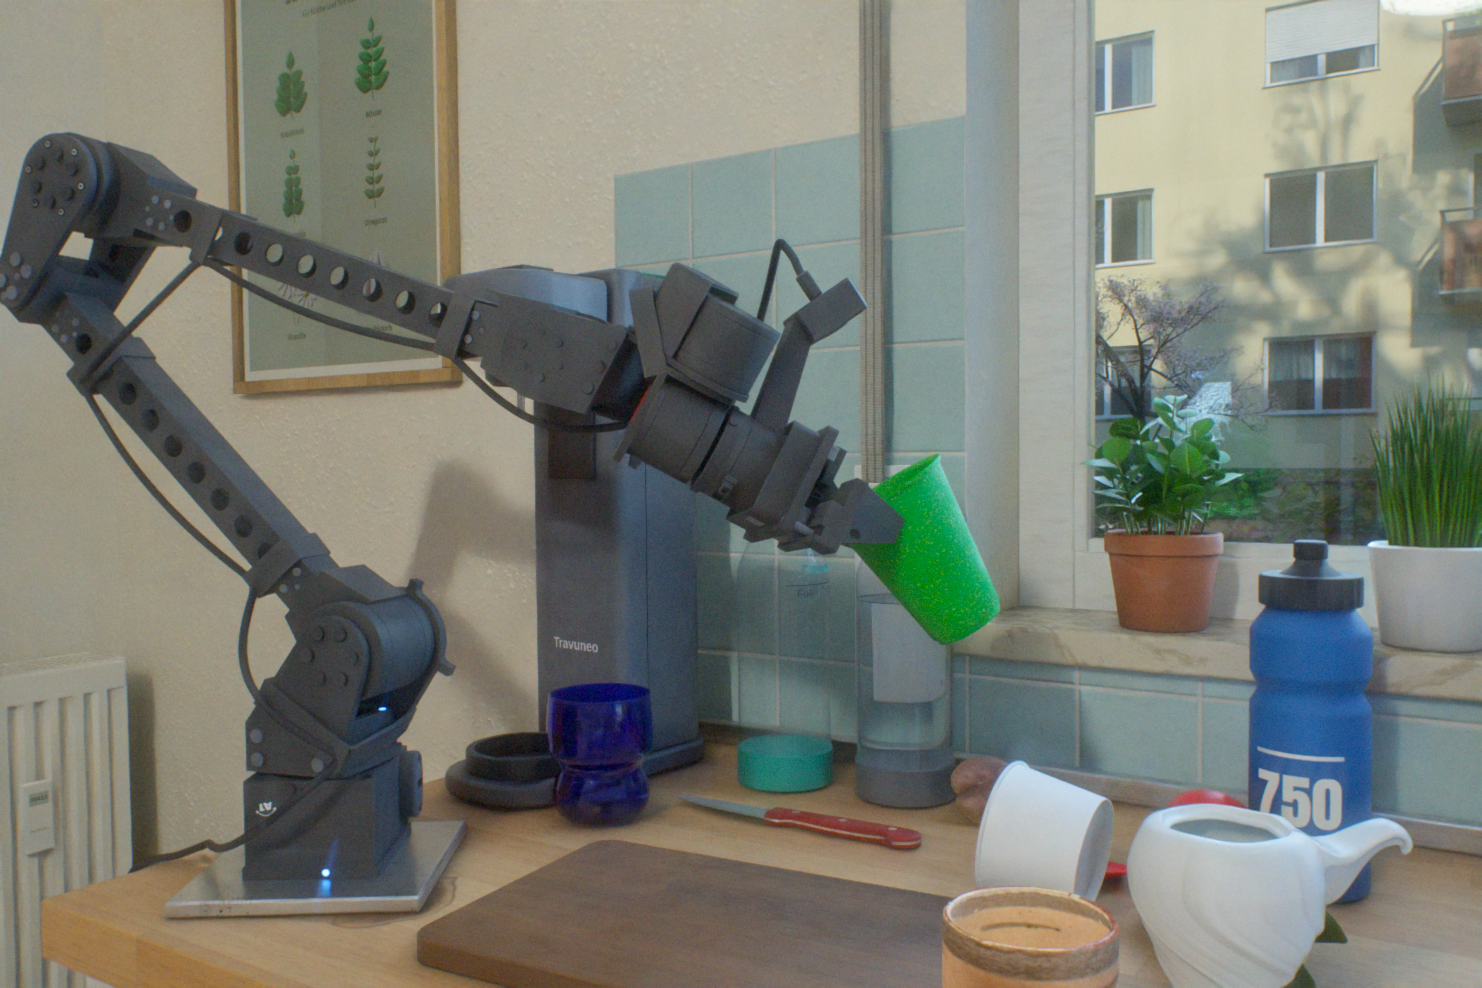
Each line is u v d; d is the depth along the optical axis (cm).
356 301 79.8
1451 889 79.0
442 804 100.6
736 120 119.3
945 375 108.1
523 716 138.1
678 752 110.2
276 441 161.1
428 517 145.5
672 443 72.3
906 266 109.8
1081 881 75.9
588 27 129.1
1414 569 88.5
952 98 106.7
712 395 72.5
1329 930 63.8
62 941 78.2
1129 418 104.6
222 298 166.5
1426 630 88.6
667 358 72.1
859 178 112.1
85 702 167.3
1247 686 95.0
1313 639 75.9
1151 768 99.3
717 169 120.7
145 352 88.4
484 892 80.1
